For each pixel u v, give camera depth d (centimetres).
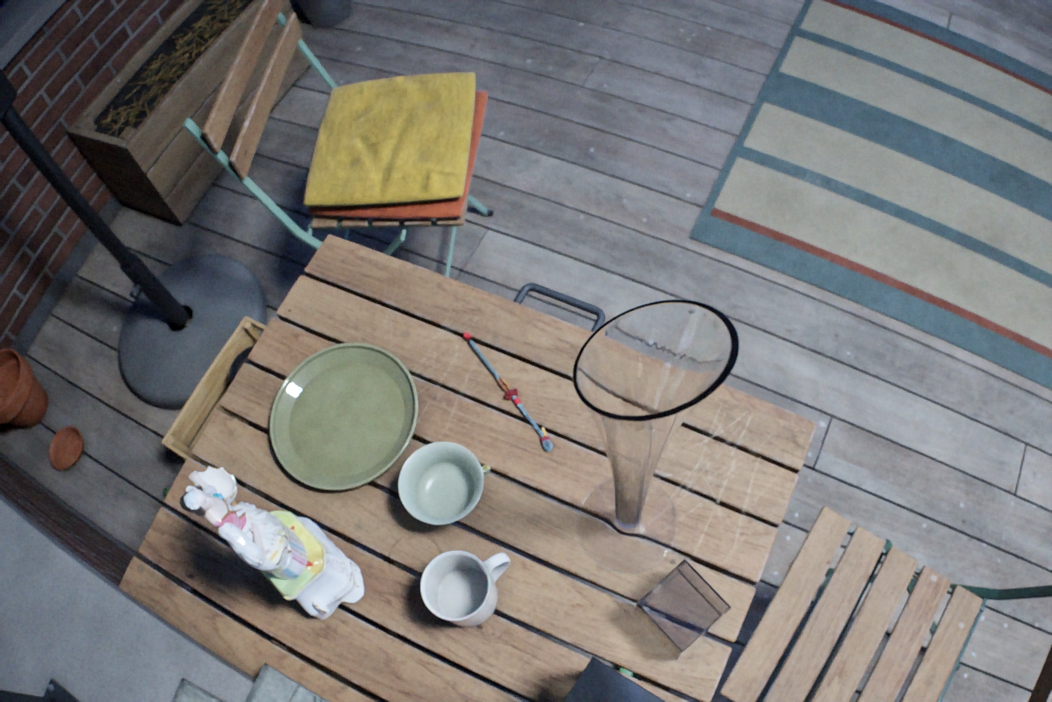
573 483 97.5
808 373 183.9
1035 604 163.6
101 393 184.5
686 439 99.4
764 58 221.8
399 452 96.7
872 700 113.6
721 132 210.4
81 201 132.5
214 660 85.8
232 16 187.5
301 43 141.4
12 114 104.3
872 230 198.1
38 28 140.5
